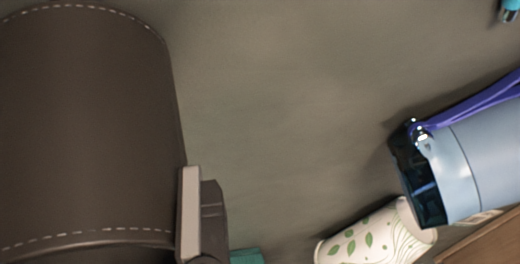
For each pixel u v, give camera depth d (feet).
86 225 0.468
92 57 0.574
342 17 0.763
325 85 0.918
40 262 0.661
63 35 0.579
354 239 1.585
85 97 0.542
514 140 0.974
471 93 1.077
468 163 0.991
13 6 0.605
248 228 1.511
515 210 2.011
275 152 1.109
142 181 0.523
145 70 0.615
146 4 0.651
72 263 0.686
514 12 0.801
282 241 1.708
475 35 0.887
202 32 0.721
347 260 1.586
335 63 0.864
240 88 0.864
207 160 1.068
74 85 0.546
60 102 0.532
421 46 0.879
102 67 0.572
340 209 1.553
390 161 1.307
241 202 1.318
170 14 0.676
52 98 0.534
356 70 0.898
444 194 0.998
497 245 2.116
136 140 0.545
